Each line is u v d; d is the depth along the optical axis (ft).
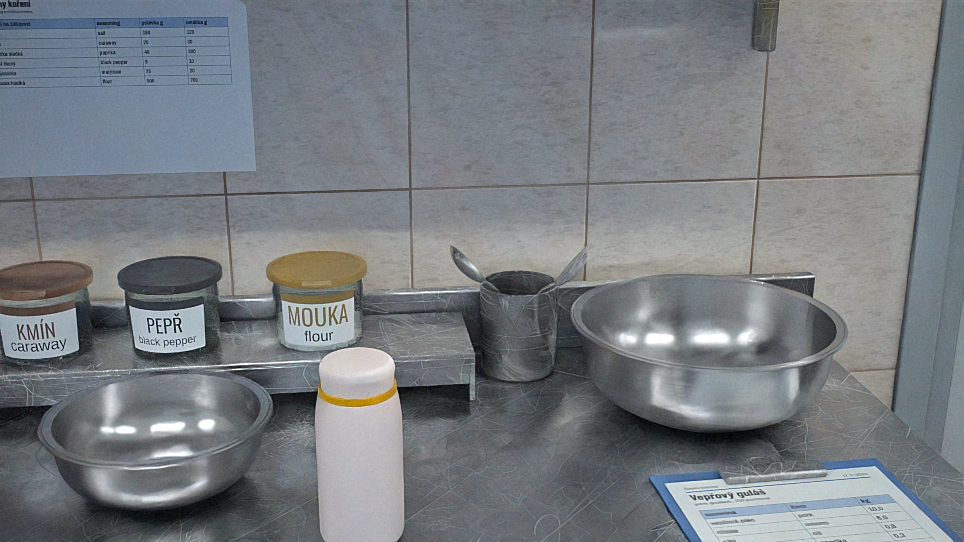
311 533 3.183
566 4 4.237
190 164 4.228
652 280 4.296
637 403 3.665
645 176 4.491
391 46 4.200
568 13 4.248
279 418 3.886
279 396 4.057
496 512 3.294
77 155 4.165
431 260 4.483
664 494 3.377
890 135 4.574
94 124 4.140
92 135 4.150
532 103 4.338
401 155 4.334
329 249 4.413
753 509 3.292
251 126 4.215
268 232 4.360
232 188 4.288
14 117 4.094
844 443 3.719
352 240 4.414
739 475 3.429
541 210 4.478
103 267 4.317
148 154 4.199
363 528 3.044
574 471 3.532
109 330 4.166
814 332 4.025
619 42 4.308
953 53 4.458
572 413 3.930
